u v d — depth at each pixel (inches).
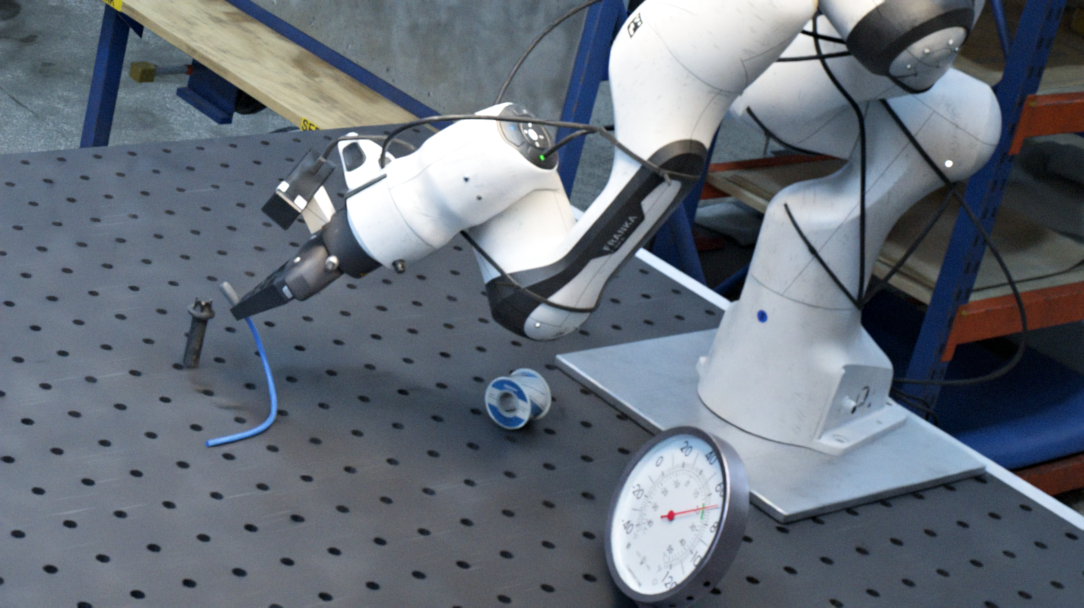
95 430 76.00
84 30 228.89
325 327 87.18
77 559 68.07
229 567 69.16
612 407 84.86
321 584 69.16
